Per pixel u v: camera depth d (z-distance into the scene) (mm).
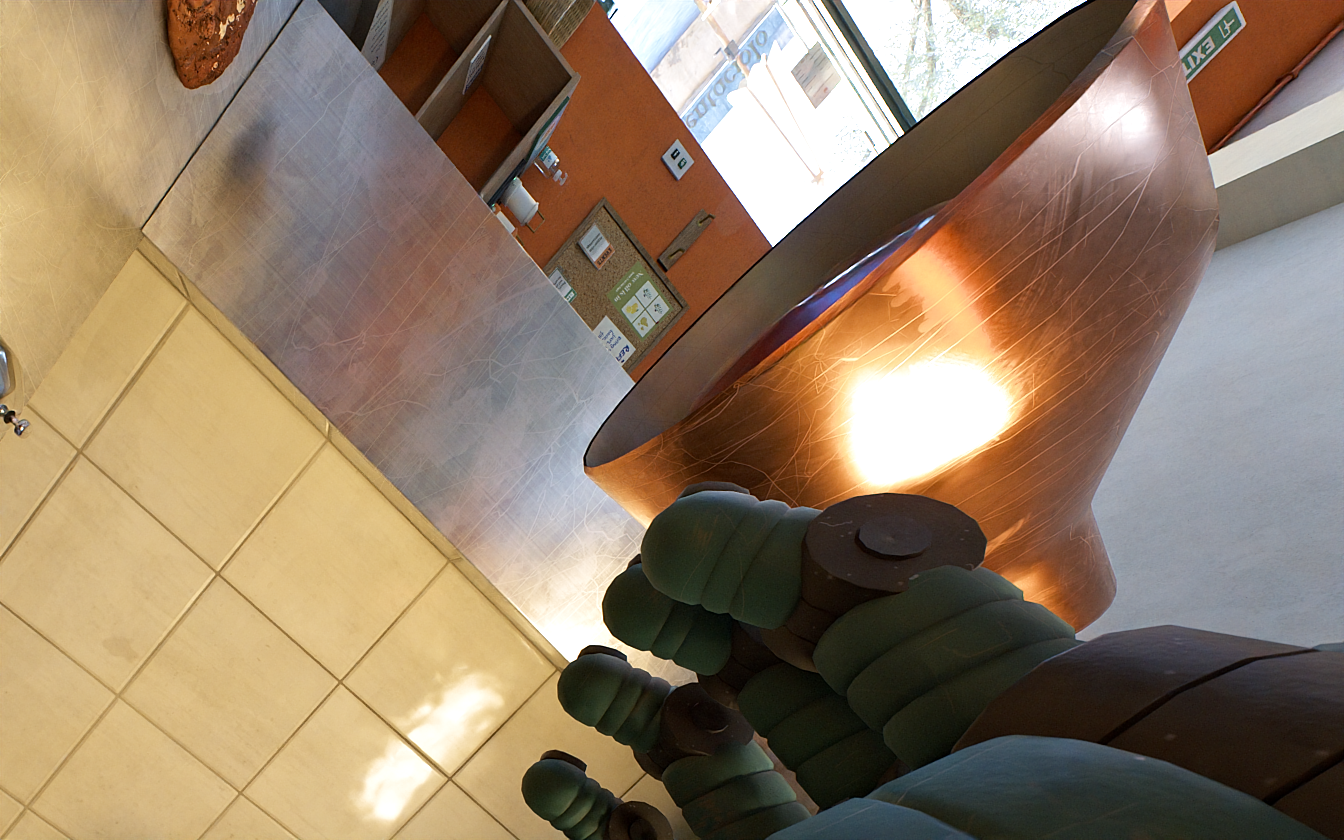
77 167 385
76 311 484
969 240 150
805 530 60
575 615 578
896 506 58
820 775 71
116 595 662
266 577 665
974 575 52
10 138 334
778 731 75
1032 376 163
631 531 559
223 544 653
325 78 457
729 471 206
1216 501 1574
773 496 205
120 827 737
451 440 530
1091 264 151
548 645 648
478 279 498
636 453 223
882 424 177
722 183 2433
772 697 75
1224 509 1546
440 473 537
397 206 481
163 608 668
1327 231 1844
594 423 532
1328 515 1368
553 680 712
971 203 146
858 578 55
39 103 333
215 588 665
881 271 156
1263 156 1949
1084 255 150
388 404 520
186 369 606
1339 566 1294
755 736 621
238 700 701
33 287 427
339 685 702
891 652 54
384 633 688
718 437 198
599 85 2326
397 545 662
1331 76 2258
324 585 670
